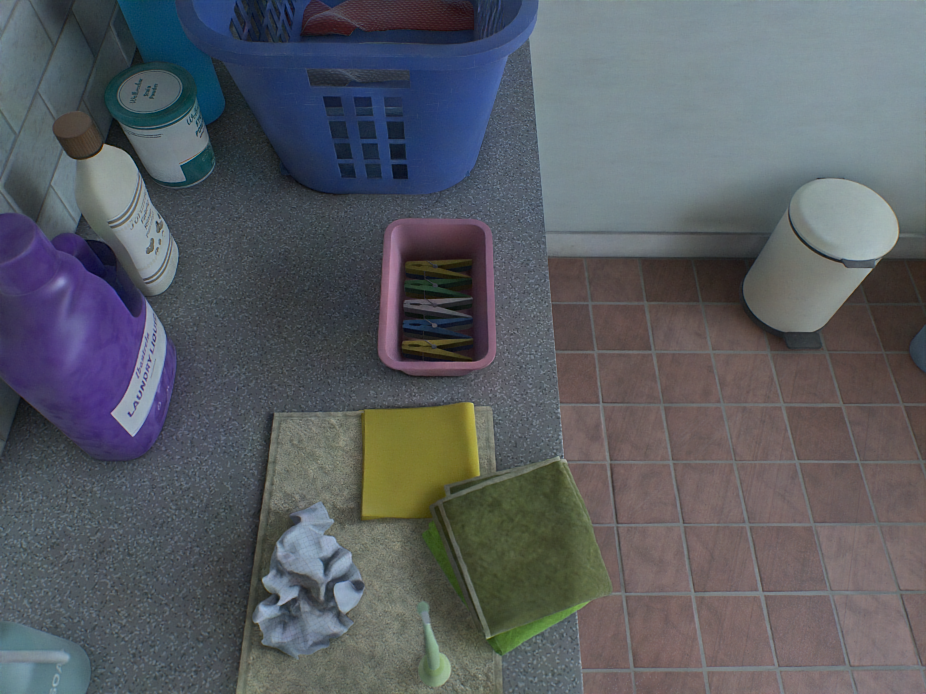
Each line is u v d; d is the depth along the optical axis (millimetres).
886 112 1655
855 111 1652
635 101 1621
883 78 1573
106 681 685
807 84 1585
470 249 921
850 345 1960
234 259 935
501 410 836
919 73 1563
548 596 717
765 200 1909
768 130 1699
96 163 746
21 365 621
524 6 778
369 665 693
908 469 1785
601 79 1568
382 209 982
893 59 1531
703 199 1903
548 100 1616
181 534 756
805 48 1505
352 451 802
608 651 1559
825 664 1557
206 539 754
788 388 1891
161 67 927
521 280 928
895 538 1697
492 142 1050
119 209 774
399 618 715
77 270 644
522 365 866
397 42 1150
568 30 1463
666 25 1455
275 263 933
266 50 733
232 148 1032
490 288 848
